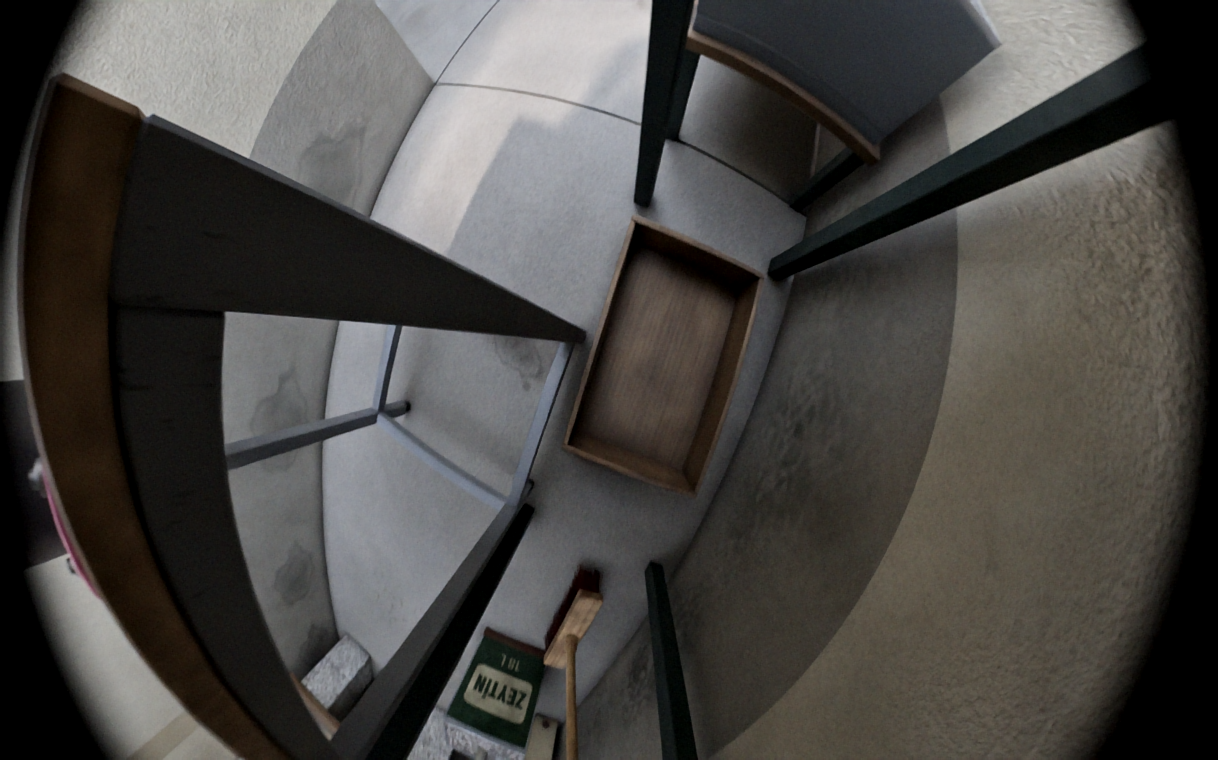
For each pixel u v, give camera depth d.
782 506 0.384
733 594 0.389
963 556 0.082
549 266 0.636
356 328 0.676
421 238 0.655
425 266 0.089
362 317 0.067
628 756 0.314
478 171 0.641
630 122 0.615
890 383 0.249
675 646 0.392
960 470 0.118
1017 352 0.073
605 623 0.654
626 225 0.624
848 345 0.355
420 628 0.208
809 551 0.285
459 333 0.653
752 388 0.616
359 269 0.060
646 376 0.618
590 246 0.630
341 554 0.718
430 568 0.684
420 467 0.672
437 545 0.678
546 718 0.677
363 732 0.073
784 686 0.190
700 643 0.390
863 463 0.257
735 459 0.602
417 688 0.171
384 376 0.531
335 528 0.714
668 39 0.208
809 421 0.400
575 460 0.645
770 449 0.484
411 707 0.146
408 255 0.078
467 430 0.659
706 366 0.610
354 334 0.677
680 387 0.614
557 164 0.629
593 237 0.629
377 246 0.064
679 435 0.617
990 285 0.109
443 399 0.661
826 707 0.124
